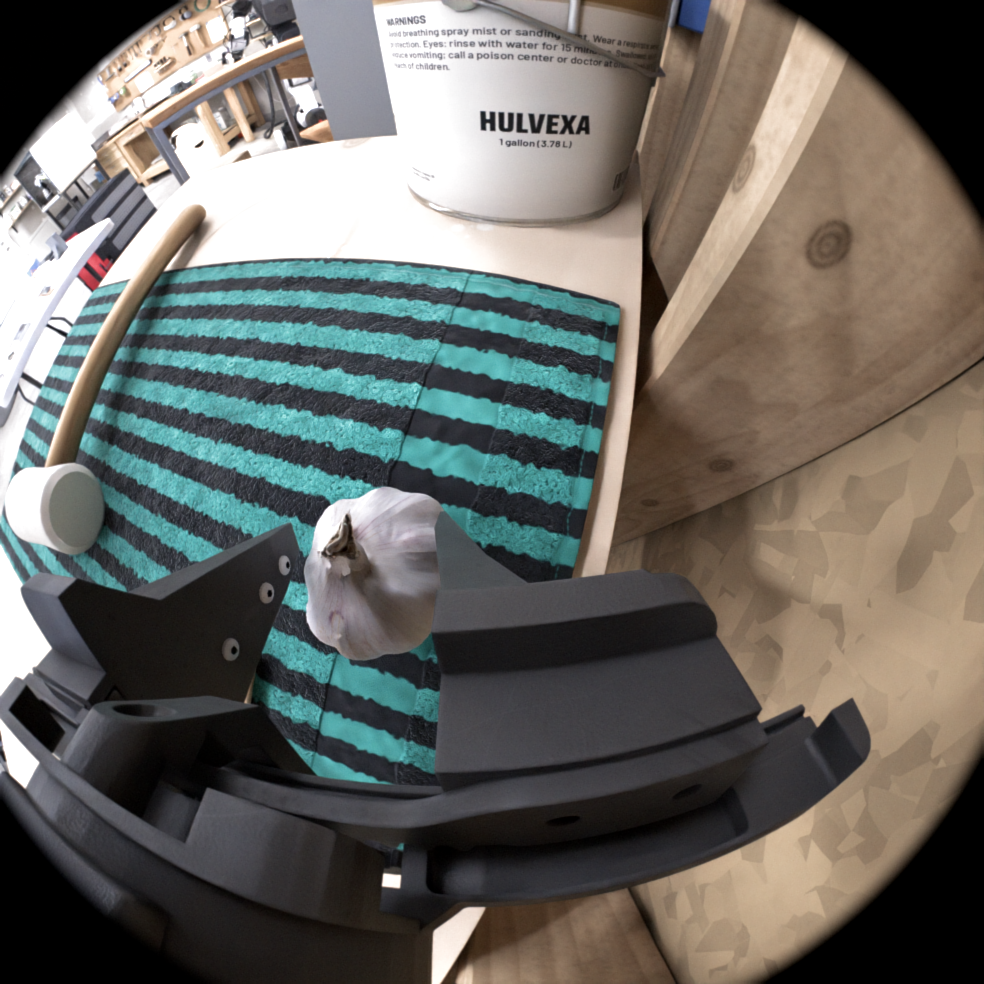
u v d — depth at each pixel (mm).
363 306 183
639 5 54
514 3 61
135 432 172
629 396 169
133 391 181
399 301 183
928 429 88
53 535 112
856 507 140
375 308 182
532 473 157
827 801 80
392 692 135
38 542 121
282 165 255
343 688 136
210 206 247
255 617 88
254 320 186
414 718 132
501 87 110
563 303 180
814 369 122
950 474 72
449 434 162
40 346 1566
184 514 157
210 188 262
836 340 100
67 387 192
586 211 196
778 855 85
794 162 51
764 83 65
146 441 170
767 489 241
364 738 130
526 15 65
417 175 190
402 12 71
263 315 187
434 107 130
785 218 70
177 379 180
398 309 181
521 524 151
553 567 146
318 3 147
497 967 92
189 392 176
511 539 150
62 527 119
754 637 208
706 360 151
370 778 124
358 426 165
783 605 188
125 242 1405
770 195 66
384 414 166
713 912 90
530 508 153
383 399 168
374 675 137
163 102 1241
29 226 1310
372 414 166
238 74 447
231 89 1389
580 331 175
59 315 1636
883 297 68
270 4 515
